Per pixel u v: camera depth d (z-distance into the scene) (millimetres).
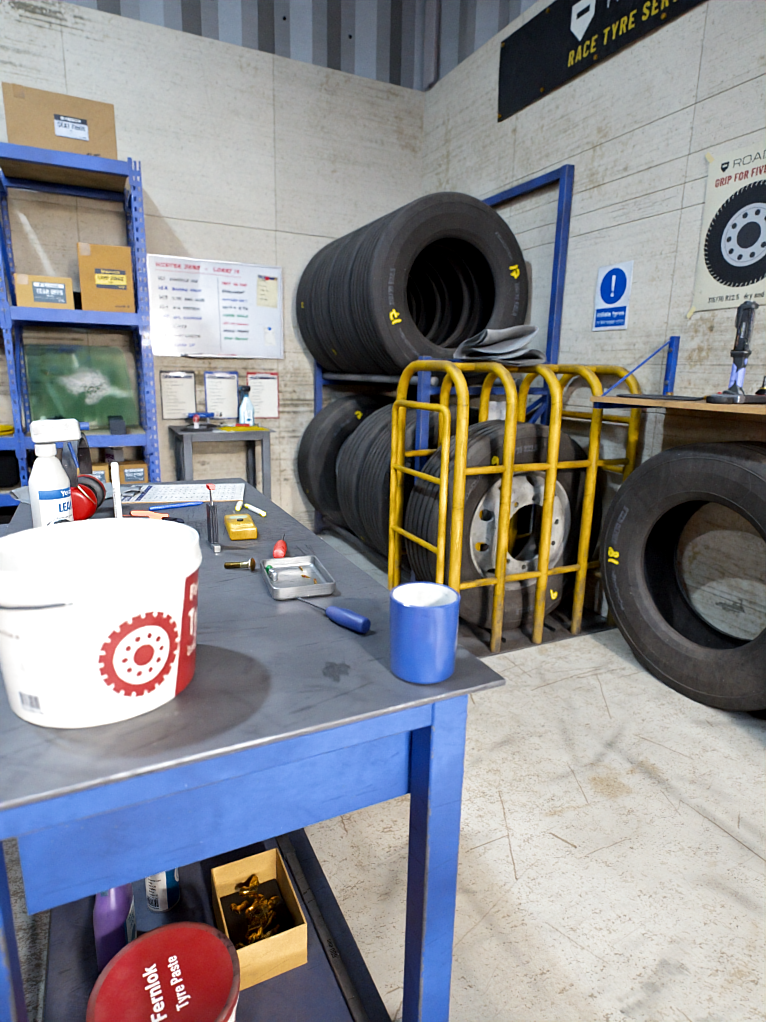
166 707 622
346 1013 1032
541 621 2782
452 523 2471
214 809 661
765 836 1665
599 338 3023
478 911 1413
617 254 2880
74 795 535
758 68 2229
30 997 1200
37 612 544
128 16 3577
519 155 3459
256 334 4162
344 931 1182
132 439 3373
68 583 539
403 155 4354
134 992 900
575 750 2026
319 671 703
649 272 2725
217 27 3787
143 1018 864
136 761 536
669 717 2234
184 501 1553
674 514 2652
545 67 3196
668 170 2597
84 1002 1040
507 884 1490
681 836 1658
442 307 3939
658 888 1488
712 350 2479
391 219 3016
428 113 4299
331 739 643
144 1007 879
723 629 2535
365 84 4132
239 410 4101
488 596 2811
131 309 3262
